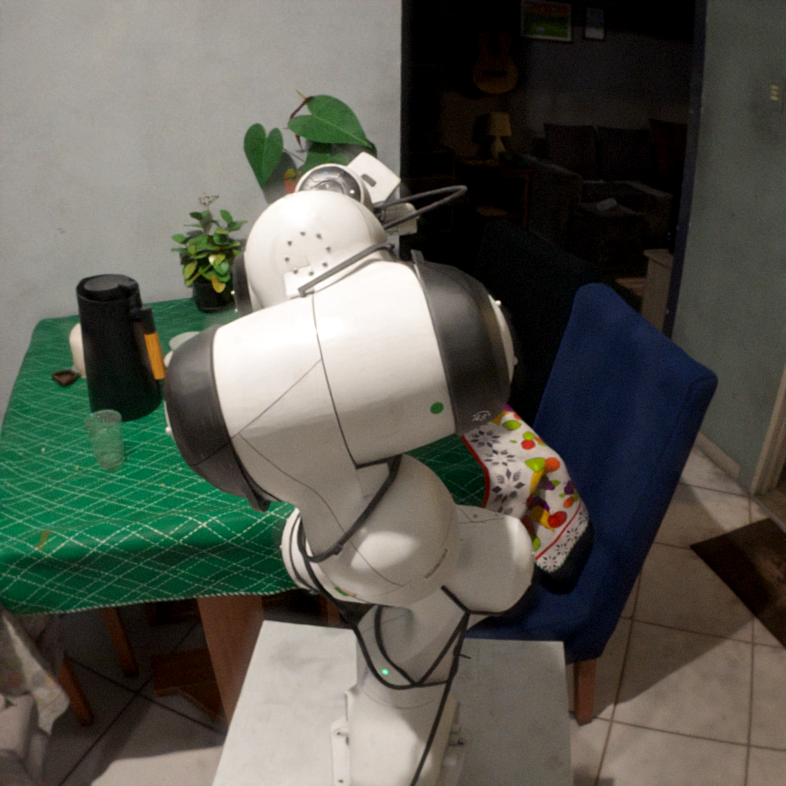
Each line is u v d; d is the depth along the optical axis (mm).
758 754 1451
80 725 1556
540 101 5140
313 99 1662
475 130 5115
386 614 771
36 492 1144
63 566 1034
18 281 1777
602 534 1330
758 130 2078
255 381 401
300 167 1761
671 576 2069
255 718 909
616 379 1331
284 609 1981
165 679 1682
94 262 1827
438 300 405
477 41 4616
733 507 2362
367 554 436
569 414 1485
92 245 1804
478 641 1041
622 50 5101
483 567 663
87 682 1692
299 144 1742
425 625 704
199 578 1116
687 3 5026
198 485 1179
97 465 1223
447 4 4579
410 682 734
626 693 1682
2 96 1532
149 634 1867
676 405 1149
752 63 2012
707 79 2255
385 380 398
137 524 1069
